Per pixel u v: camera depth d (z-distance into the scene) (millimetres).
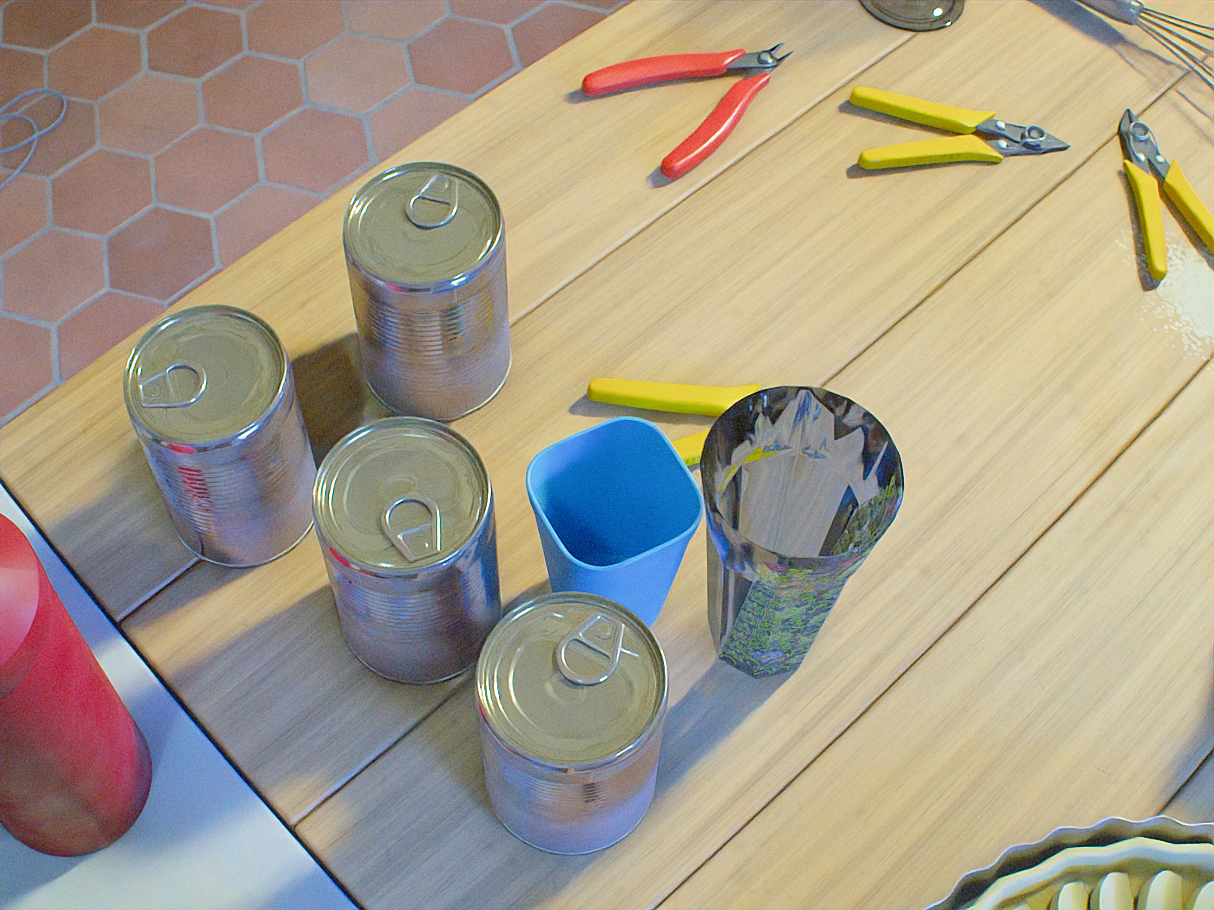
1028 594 752
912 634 740
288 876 673
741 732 714
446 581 644
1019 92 924
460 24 2196
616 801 635
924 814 695
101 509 764
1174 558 764
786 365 817
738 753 709
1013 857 666
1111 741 714
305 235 853
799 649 700
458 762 703
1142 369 822
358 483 652
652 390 793
